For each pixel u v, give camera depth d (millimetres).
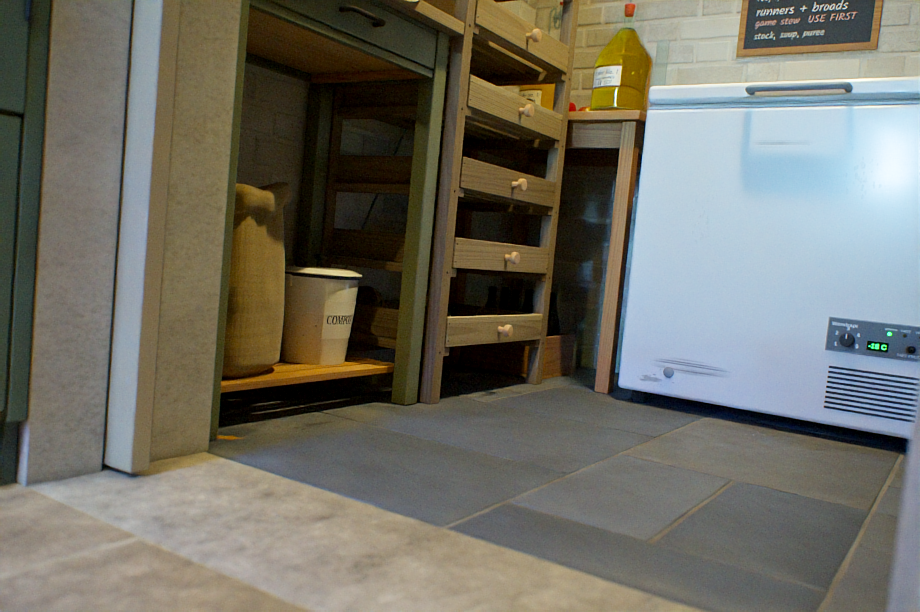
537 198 2209
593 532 1091
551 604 849
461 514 1115
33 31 1005
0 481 1058
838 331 1888
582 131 2344
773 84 1924
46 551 865
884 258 1838
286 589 826
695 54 2626
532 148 2333
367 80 1890
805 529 1192
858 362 1868
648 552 1033
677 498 1294
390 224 2368
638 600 880
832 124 1896
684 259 2091
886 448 1871
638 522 1152
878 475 1588
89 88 1076
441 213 1869
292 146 2008
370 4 1593
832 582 995
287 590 824
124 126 1132
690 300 2083
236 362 1490
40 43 1014
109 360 1154
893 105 1830
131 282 1125
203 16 1213
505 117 2019
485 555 971
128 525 961
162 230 1128
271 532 981
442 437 1568
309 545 951
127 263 1130
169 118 1117
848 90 1857
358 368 1781
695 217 2075
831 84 1853
